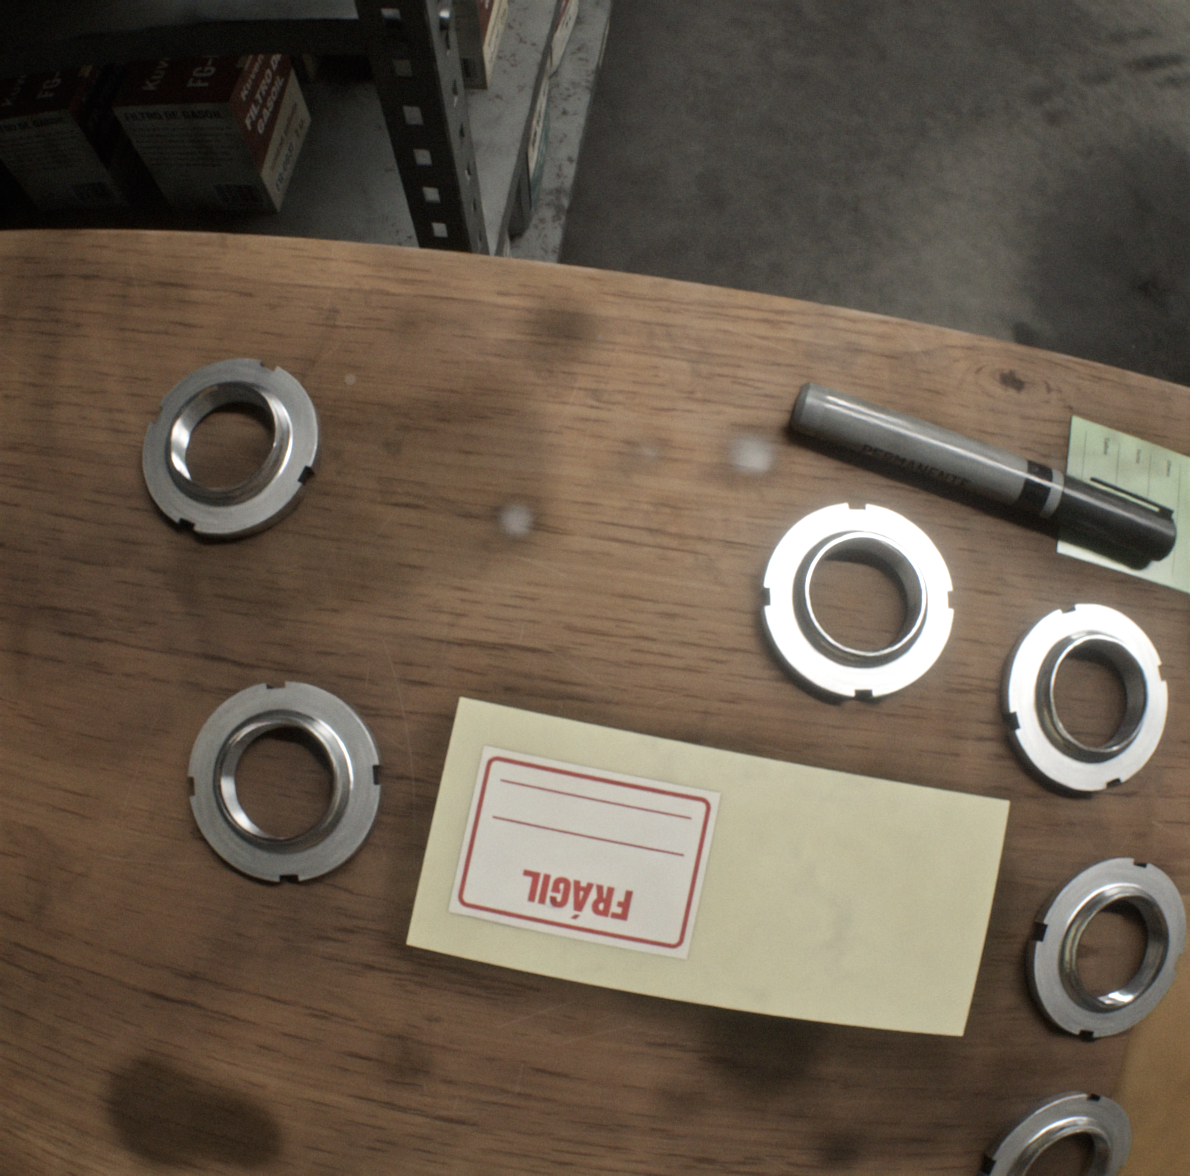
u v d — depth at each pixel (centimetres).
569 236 132.2
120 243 34.4
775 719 30.9
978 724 30.9
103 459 32.6
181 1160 27.5
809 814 30.2
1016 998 29.0
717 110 137.3
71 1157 27.2
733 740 30.8
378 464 32.6
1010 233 133.8
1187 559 32.1
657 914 29.5
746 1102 28.4
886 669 30.5
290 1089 28.2
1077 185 136.3
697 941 29.4
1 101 63.4
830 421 31.5
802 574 30.8
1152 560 31.6
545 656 31.3
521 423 32.9
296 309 33.8
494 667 31.2
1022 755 30.4
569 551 32.0
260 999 28.9
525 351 33.5
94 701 30.8
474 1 68.8
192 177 72.1
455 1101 28.3
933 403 33.3
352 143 78.6
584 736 30.7
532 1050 28.7
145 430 32.8
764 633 31.5
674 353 33.5
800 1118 28.2
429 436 32.8
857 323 33.9
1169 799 30.4
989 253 132.9
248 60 63.4
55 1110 27.6
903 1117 28.2
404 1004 28.9
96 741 30.5
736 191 134.1
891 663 30.6
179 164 70.3
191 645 31.2
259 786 30.3
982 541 32.2
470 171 59.9
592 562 31.9
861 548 31.8
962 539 32.2
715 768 30.5
